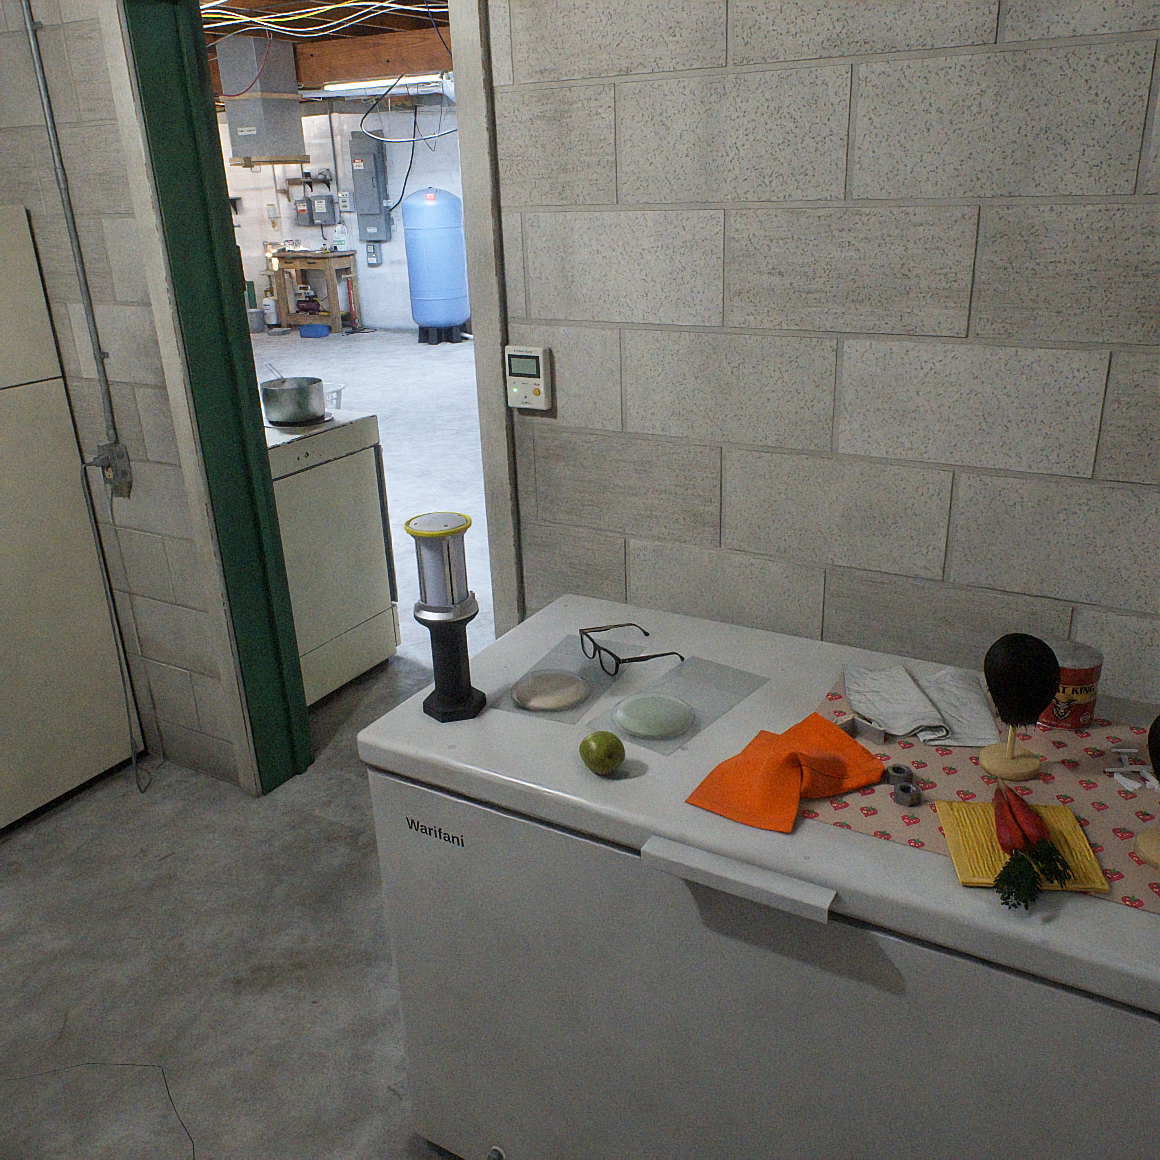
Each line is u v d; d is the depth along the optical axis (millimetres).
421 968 1685
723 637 1830
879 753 1454
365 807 2905
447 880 1576
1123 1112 1129
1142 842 1224
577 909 1454
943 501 1716
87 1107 1994
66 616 2877
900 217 1601
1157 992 1059
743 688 1650
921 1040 1232
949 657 1802
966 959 1169
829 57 1577
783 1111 1385
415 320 10633
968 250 1569
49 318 2703
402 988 1730
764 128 1659
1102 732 1484
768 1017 1342
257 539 2800
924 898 1172
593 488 2055
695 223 1769
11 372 2636
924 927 1172
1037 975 1124
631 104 1755
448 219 10206
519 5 1795
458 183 10761
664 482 1969
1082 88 1429
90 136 2432
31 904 2564
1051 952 1103
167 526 2785
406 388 8538
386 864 1638
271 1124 1943
